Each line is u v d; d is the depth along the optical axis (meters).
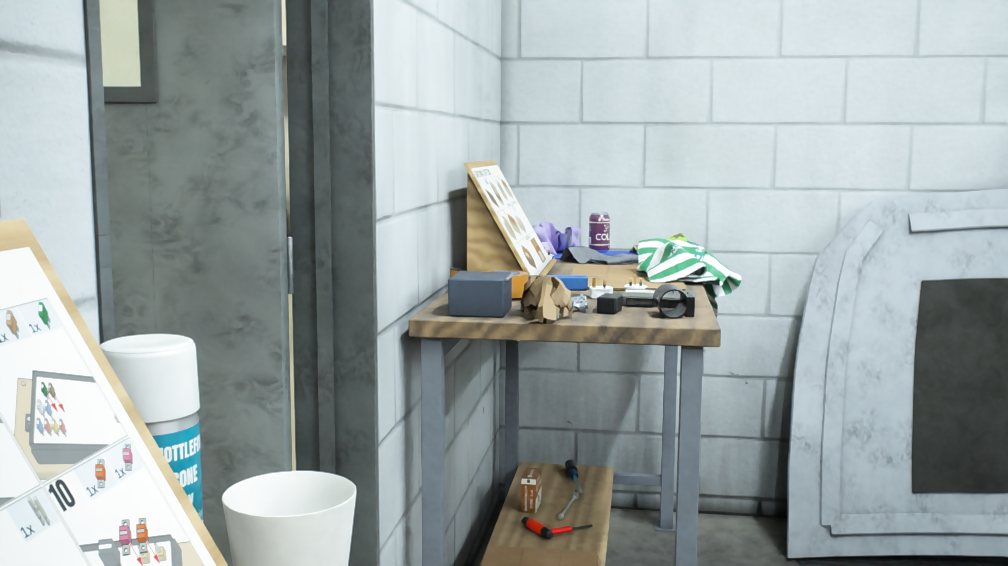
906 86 3.054
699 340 1.845
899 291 3.025
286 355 1.757
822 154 3.115
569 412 3.337
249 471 1.767
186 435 0.673
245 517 0.609
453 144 2.438
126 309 1.751
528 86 3.214
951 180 3.073
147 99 1.693
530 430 3.365
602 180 3.221
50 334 0.530
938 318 3.007
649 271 2.435
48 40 0.778
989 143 3.044
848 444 2.978
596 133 3.204
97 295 0.863
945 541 2.921
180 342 0.675
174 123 1.698
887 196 3.105
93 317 0.852
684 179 3.184
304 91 1.713
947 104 3.045
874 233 3.018
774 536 3.129
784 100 3.110
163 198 1.717
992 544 2.905
